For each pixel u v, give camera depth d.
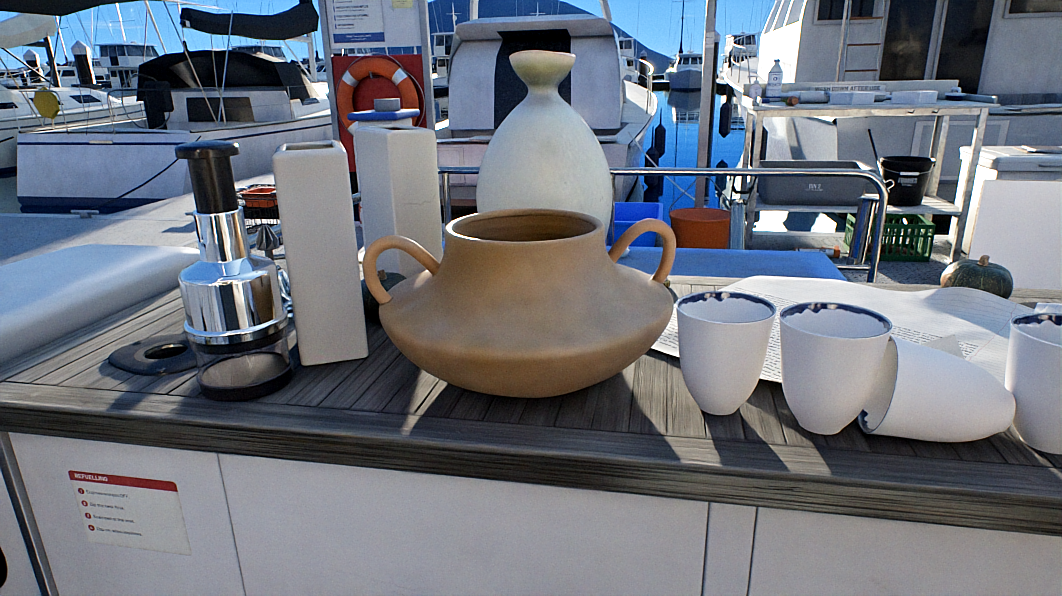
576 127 0.772
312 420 0.575
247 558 0.642
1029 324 0.521
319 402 0.607
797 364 0.510
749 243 4.033
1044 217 1.657
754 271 1.786
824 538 0.513
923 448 0.514
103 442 0.630
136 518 0.654
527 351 0.517
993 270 0.778
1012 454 0.503
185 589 0.674
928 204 3.956
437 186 0.867
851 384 0.496
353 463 0.561
